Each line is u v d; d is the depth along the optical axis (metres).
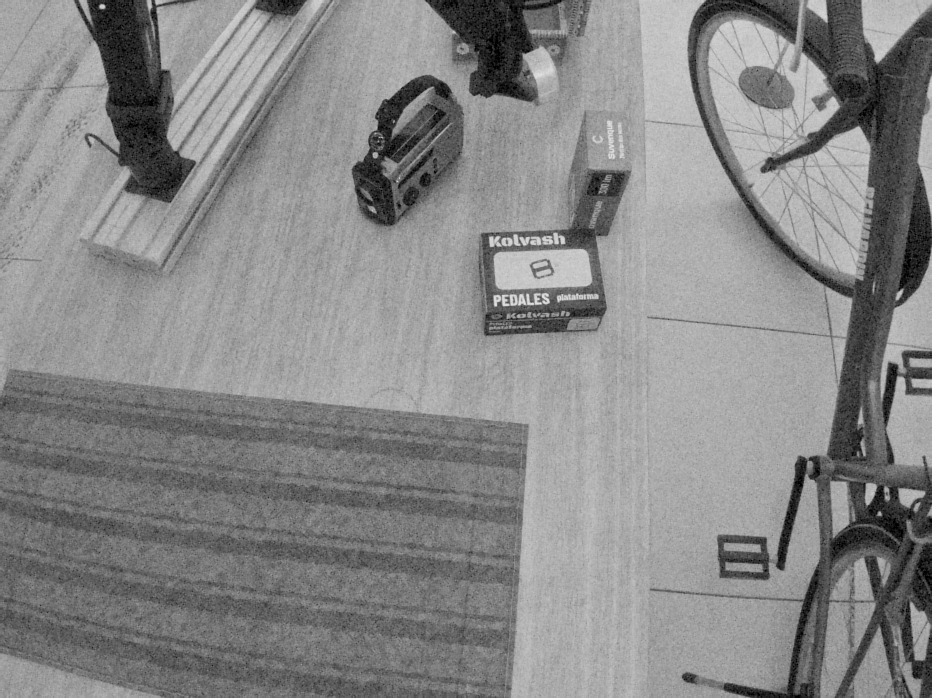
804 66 1.874
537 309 0.754
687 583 1.282
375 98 0.963
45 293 0.828
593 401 0.773
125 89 0.680
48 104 1.799
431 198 0.890
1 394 0.766
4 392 0.767
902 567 0.747
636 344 0.804
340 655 0.657
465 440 0.748
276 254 0.853
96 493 0.720
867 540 0.912
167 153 0.802
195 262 0.847
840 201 1.664
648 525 0.716
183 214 0.829
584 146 0.779
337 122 0.944
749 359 1.478
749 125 1.763
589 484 0.733
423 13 1.039
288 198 0.889
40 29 1.949
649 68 1.845
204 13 1.045
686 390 1.447
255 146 0.925
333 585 0.684
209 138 0.879
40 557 0.689
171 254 0.832
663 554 1.305
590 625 0.674
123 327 0.809
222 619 0.669
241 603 0.676
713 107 1.524
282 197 0.889
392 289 0.833
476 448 0.744
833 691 1.189
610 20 1.037
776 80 1.824
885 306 0.911
